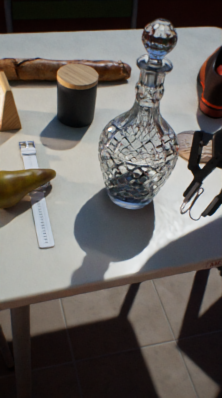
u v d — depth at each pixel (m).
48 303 1.473
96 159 0.853
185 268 0.706
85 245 0.705
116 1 1.575
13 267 0.662
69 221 0.737
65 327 1.420
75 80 0.852
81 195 0.782
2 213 0.733
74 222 0.736
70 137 0.892
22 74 0.993
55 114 0.940
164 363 1.371
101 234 0.725
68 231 0.722
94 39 1.195
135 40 1.216
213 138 0.640
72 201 0.769
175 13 1.827
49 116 0.933
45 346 1.368
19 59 0.992
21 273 0.656
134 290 1.544
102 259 0.690
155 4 1.777
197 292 1.566
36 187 0.746
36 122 0.914
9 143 0.859
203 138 0.652
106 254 0.698
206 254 0.719
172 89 1.060
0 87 0.848
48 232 0.712
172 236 0.738
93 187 0.799
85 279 0.661
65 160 0.842
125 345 1.399
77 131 0.908
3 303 0.625
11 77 0.991
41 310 1.452
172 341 1.426
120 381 1.318
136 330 1.439
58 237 0.711
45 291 0.641
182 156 0.888
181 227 0.754
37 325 1.414
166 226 0.752
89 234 0.722
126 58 1.141
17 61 0.986
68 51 1.134
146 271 0.684
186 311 1.508
